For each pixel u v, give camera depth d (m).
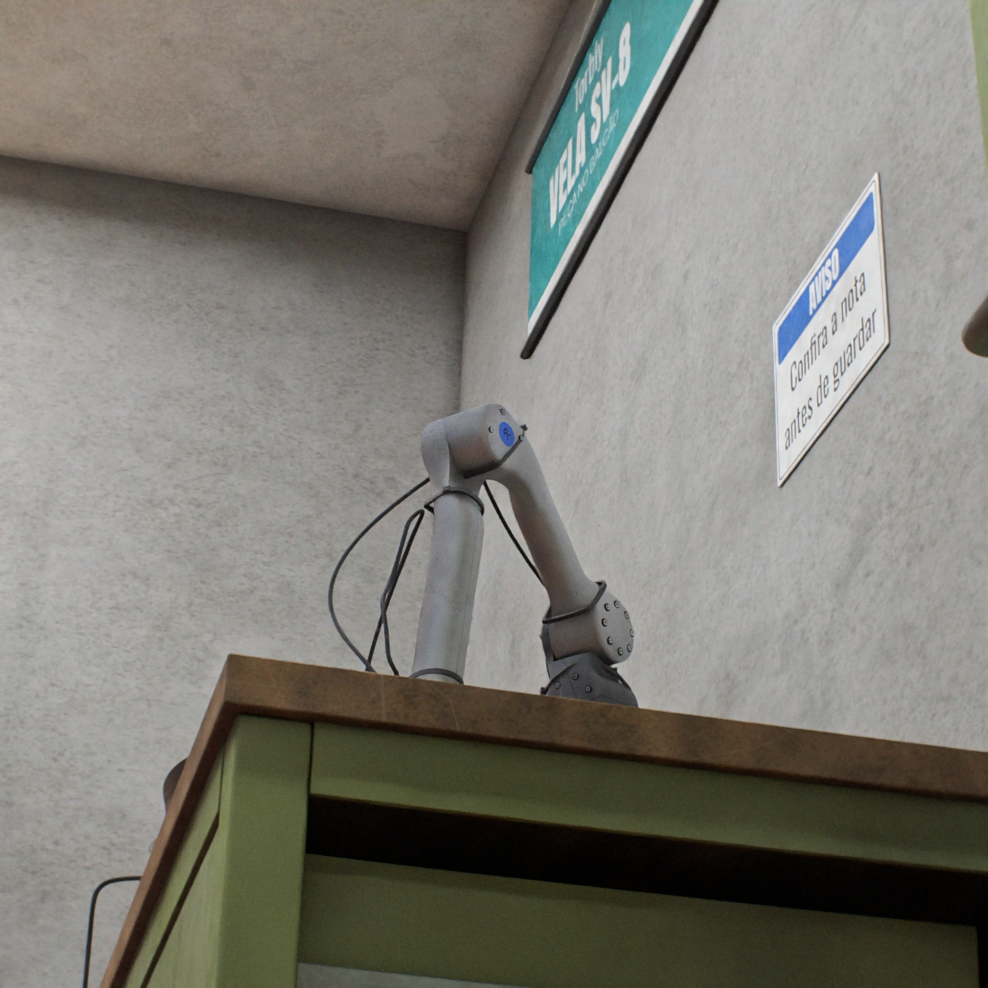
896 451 2.236
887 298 2.314
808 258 2.562
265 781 1.512
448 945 1.561
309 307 4.350
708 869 1.763
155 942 1.828
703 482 2.820
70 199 4.327
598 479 3.297
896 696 2.149
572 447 3.468
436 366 4.360
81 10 3.968
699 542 2.802
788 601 2.470
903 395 2.238
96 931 3.733
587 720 1.577
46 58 4.083
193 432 4.175
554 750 1.571
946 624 2.063
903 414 2.231
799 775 1.599
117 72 4.114
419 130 4.241
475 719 1.557
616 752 1.572
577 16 3.845
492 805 1.542
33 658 3.912
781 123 2.719
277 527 4.133
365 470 4.227
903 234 2.295
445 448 2.215
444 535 2.161
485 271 4.281
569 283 3.633
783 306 2.622
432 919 1.566
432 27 3.989
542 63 4.060
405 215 4.472
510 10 3.944
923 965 1.639
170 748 3.903
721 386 2.805
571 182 3.685
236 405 4.221
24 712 3.866
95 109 4.208
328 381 4.290
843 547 2.337
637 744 1.578
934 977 1.637
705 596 2.749
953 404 2.117
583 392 3.451
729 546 2.689
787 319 2.593
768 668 2.501
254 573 4.083
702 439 2.849
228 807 1.502
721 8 3.027
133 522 4.069
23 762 3.828
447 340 4.392
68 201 4.324
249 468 4.171
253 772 1.513
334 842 1.736
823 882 1.783
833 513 2.378
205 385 4.223
